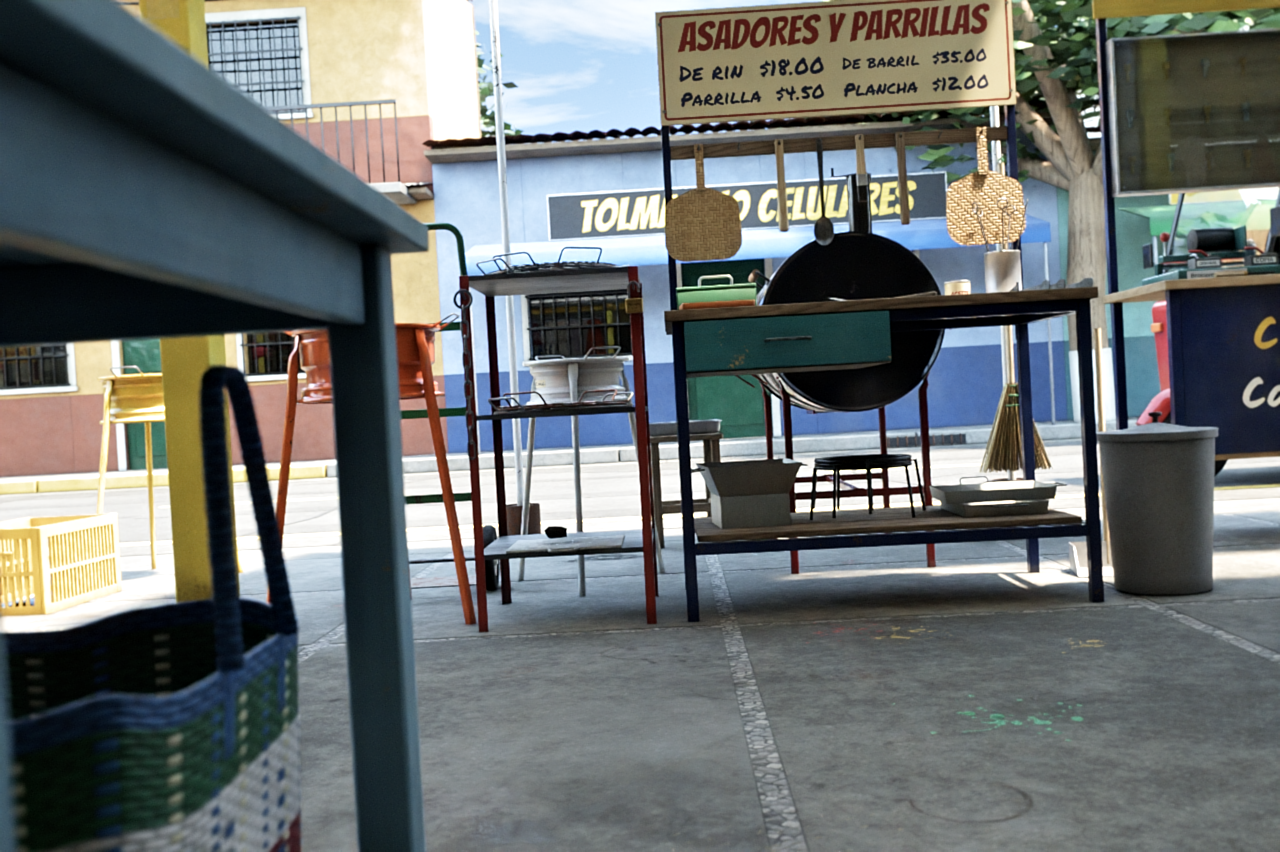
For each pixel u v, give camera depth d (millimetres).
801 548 3115
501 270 3224
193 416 2940
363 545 1067
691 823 1627
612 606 3441
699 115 3653
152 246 627
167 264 644
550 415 3128
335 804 1790
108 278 1084
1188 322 3999
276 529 945
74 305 1086
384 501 1066
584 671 2607
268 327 1081
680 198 3646
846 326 3081
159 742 741
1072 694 2194
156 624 1091
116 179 589
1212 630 2692
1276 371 3994
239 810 857
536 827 1644
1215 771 1725
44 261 1065
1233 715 2003
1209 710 2041
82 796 705
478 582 3139
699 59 3650
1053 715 2062
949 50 3628
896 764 1837
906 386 3834
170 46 553
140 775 726
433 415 3305
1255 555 3748
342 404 1065
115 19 497
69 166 543
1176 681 2247
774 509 3304
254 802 891
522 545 3247
